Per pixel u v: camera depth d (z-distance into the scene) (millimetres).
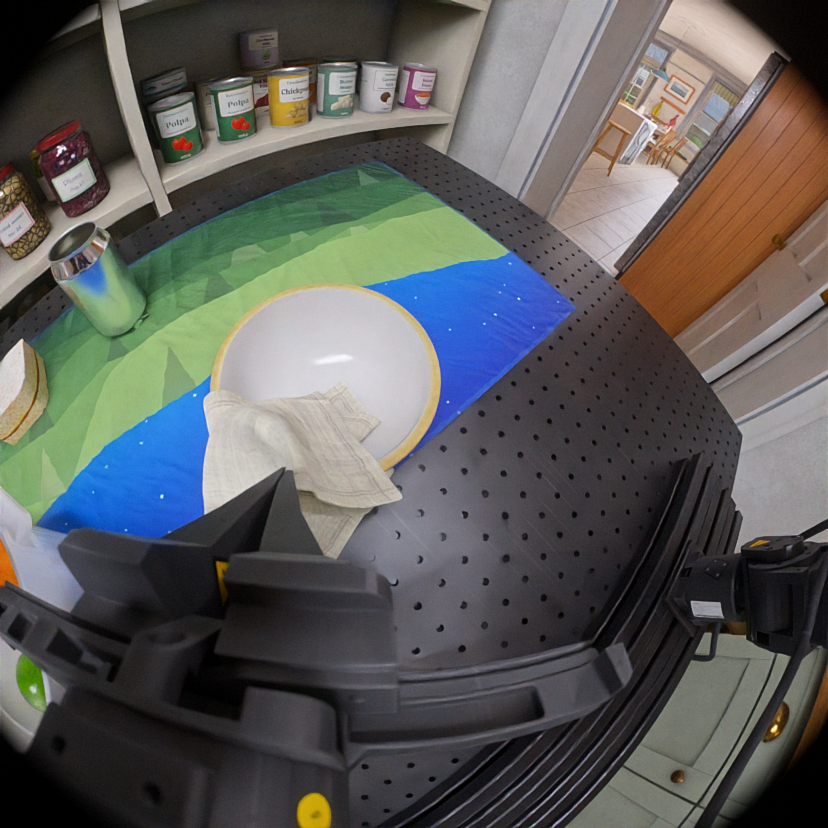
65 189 226
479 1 292
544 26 336
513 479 268
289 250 327
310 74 423
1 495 96
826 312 348
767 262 776
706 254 1164
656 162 4455
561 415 303
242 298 291
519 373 313
